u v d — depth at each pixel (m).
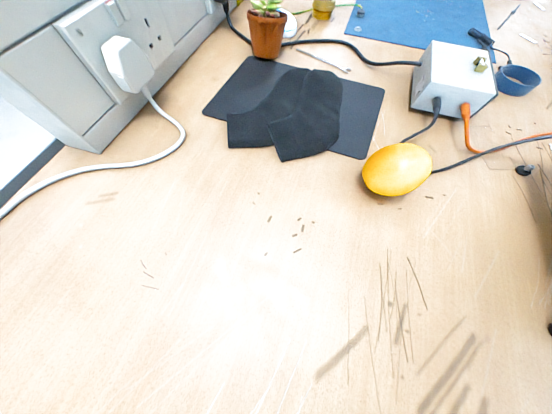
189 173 0.265
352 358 0.188
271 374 0.180
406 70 0.381
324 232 0.239
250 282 0.212
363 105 0.332
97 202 0.242
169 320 0.194
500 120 0.334
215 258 0.221
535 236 0.249
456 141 0.310
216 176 0.265
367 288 0.215
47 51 0.190
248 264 0.220
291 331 0.195
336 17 0.454
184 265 0.216
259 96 0.330
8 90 0.190
